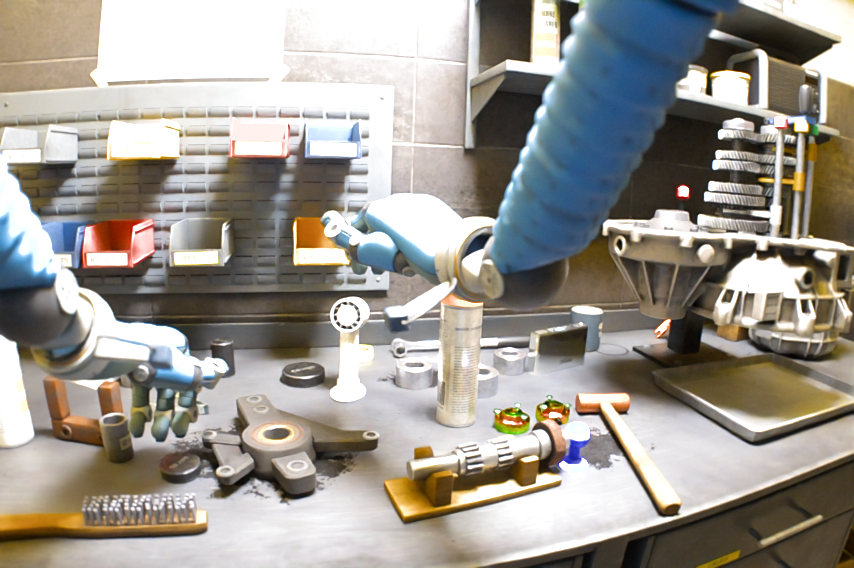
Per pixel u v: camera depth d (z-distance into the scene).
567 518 0.564
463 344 0.773
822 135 1.223
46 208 0.946
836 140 1.500
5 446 0.584
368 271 1.162
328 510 0.570
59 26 0.893
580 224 0.374
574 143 0.325
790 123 0.777
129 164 0.987
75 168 0.950
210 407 0.815
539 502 0.599
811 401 0.844
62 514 0.457
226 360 0.942
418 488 0.608
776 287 0.744
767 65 1.118
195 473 0.602
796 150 0.791
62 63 0.912
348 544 0.511
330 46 1.059
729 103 1.069
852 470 0.713
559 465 0.682
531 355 1.028
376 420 0.814
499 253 0.439
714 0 0.224
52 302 0.335
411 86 1.119
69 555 0.419
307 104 1.061
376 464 0.681
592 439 0.759
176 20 0.962
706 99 1.050
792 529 0.631
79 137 0.941
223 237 0.924
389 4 1.071
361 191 1.123
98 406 0.765
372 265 0.618
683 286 0.844
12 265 0.291
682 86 1.133
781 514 0.670
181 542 0.478
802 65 1.283
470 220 0.525
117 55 0.942
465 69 1.141
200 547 0.475
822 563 0.756
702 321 1.119
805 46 1.238
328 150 0.931
